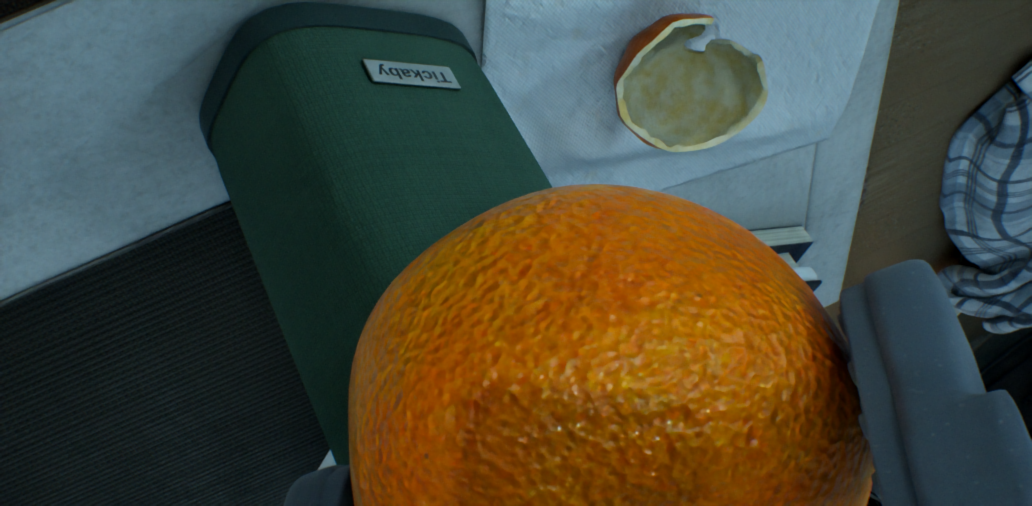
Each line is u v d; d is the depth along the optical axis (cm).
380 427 13.5
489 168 39.5
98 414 56.3
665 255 13.4
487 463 12.6
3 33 37.5
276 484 69.3
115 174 44.6
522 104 51.0
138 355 53.9
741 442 12.6
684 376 12.4
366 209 36.0
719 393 12.5
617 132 54.5
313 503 15.5
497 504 12.6
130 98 42.0
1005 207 247.5
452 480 12.8
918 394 11.8
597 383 12.4
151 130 43.6
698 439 12.5
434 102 40.6
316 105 38.4
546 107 51.9
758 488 12.8
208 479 65.6
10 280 46.8
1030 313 269.9
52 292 48.1
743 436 12.6
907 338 12.5
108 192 45.2
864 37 57.3
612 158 55.6
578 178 57.2
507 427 12.5
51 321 49.5
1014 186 240.0
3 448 55.4
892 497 11.0
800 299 13.7
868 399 12.2
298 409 63.5
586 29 48.7
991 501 10.3
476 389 12.7
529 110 51.5
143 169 45.1
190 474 64.3
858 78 60.3
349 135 37.7
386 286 34.6
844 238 74.3
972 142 238.6
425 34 43.2
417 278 14.2
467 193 38.0
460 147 39.5
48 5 37.4
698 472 12.5
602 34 49.6
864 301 13.4
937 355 12.2
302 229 37.2
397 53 41.6
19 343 49.8
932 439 11.2
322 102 38.4
